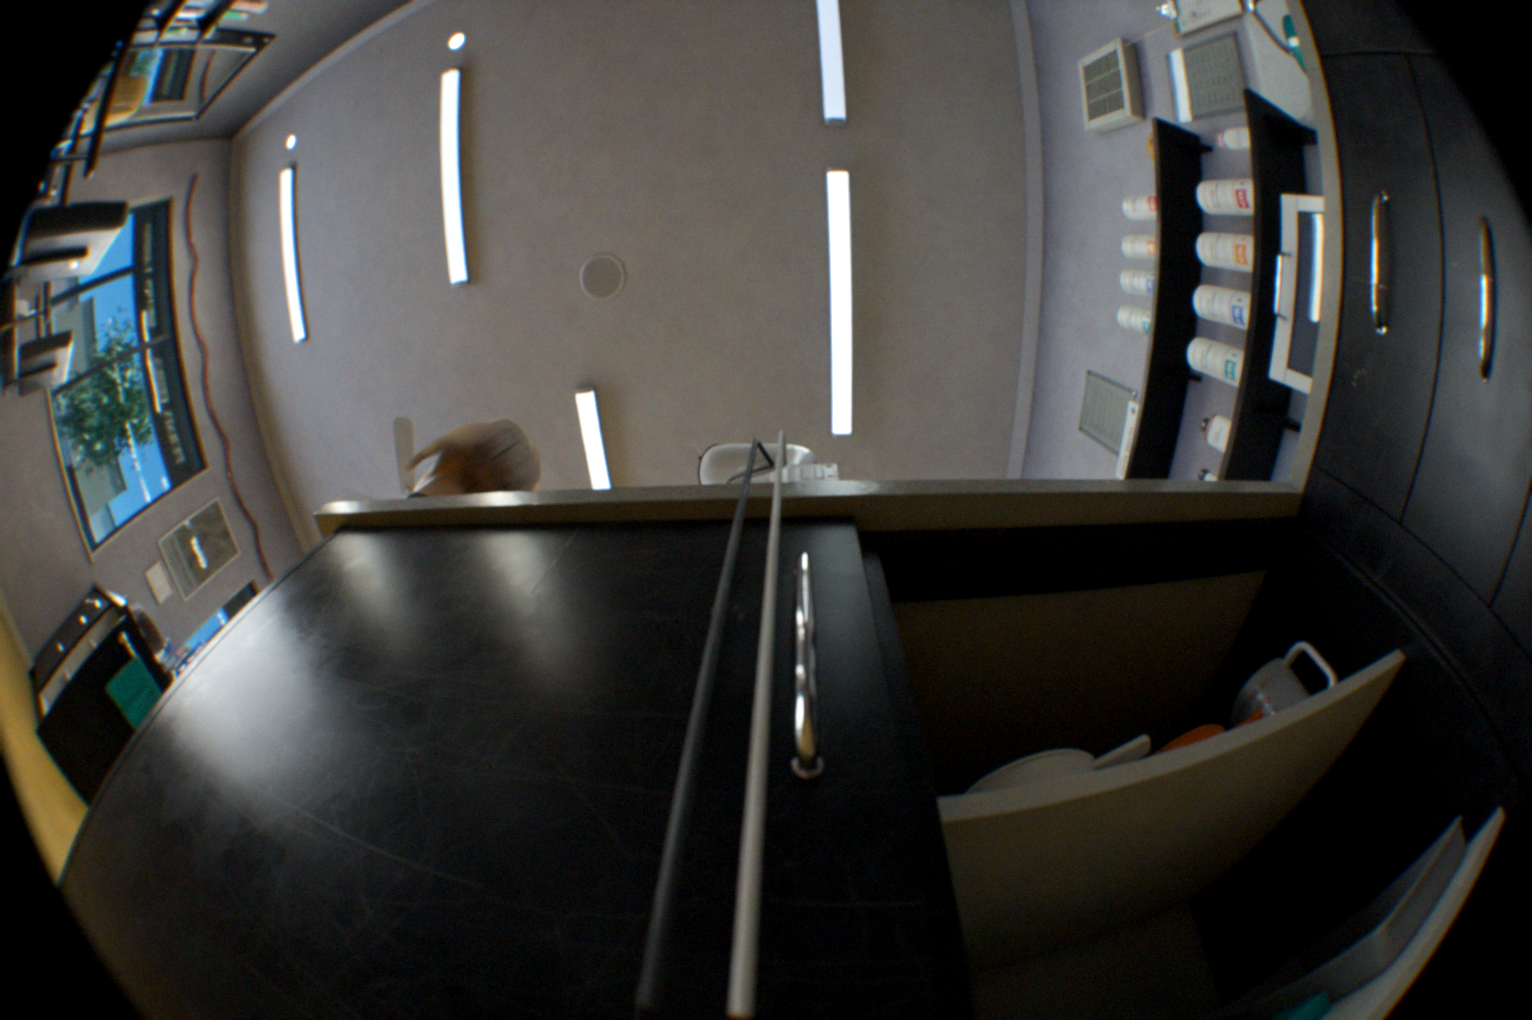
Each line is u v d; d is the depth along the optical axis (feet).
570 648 0.941
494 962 0.381
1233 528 1.336
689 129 5.456
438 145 5.255
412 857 0.489
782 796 0.646
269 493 7.766
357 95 4.432
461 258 6.102
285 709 0.683
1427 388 0.547
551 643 0.953
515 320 6.751
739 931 0.303
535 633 0.981
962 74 4.838
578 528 1.404
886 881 0.515
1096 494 1.361
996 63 4.671
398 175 5.405
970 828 0.743
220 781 0.457
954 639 1.636
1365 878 0.463
